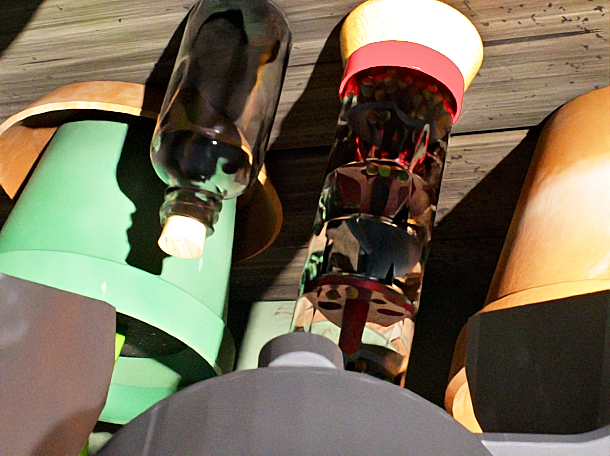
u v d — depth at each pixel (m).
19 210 0.606
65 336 0.230
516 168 0.615
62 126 0.636
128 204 0.591
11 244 0.589
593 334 0.201
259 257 0.721
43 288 0.217
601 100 0.552
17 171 0.665
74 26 0.591
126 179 0.598
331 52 0.574
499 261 0.551
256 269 0.731
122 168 0.601
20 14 0.591
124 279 0.565
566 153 0.546
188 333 0.572
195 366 0.638
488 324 0.249
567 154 0.545
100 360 0.251
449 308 0.716
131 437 0.162
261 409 0.154
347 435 0.148
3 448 0.204
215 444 0.147
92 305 0.244
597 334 0.200
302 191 0.662
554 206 0.530
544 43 0.545
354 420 0.153
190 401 0.163
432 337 0.710
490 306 0.514
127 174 0.600
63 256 0.567
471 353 0.263
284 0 0.552
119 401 0.657
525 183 0.566
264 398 0.158
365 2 0.539
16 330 0.206
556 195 0.534
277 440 0.146
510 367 0.237
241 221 0.676
